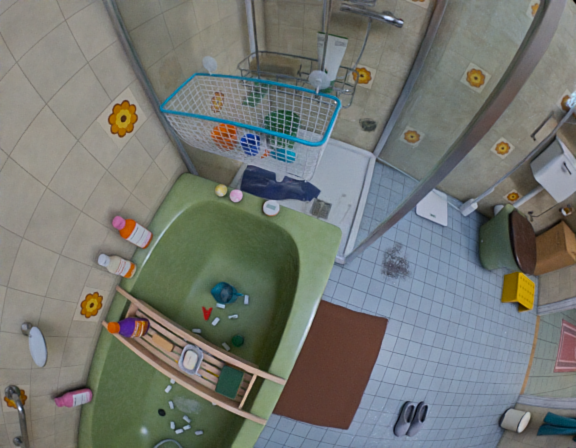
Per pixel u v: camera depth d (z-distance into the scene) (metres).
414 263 1.315
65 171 0.388
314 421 0.962
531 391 0.734
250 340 1.039
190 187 0.882
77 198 0.455
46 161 0.318
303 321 0.688
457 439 0.765
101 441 0.479
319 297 0.716
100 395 0.566
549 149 0.578
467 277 1.256
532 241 0.877
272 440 0.922
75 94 0.321
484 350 1.032
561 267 0.842
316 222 0.816
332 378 1.069
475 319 1.134
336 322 1.193
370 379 1.058
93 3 0.195
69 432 0.367
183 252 0.993
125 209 0.669
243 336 1.048
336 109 0.364
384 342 1.140
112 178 0.566
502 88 0.181
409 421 0.881
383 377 1.056
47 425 0.258
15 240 0.270
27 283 0.316
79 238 0.497
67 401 0.386
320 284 0.732
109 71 0.380
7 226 0.239
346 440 0.903
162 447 0.731
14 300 0.265
